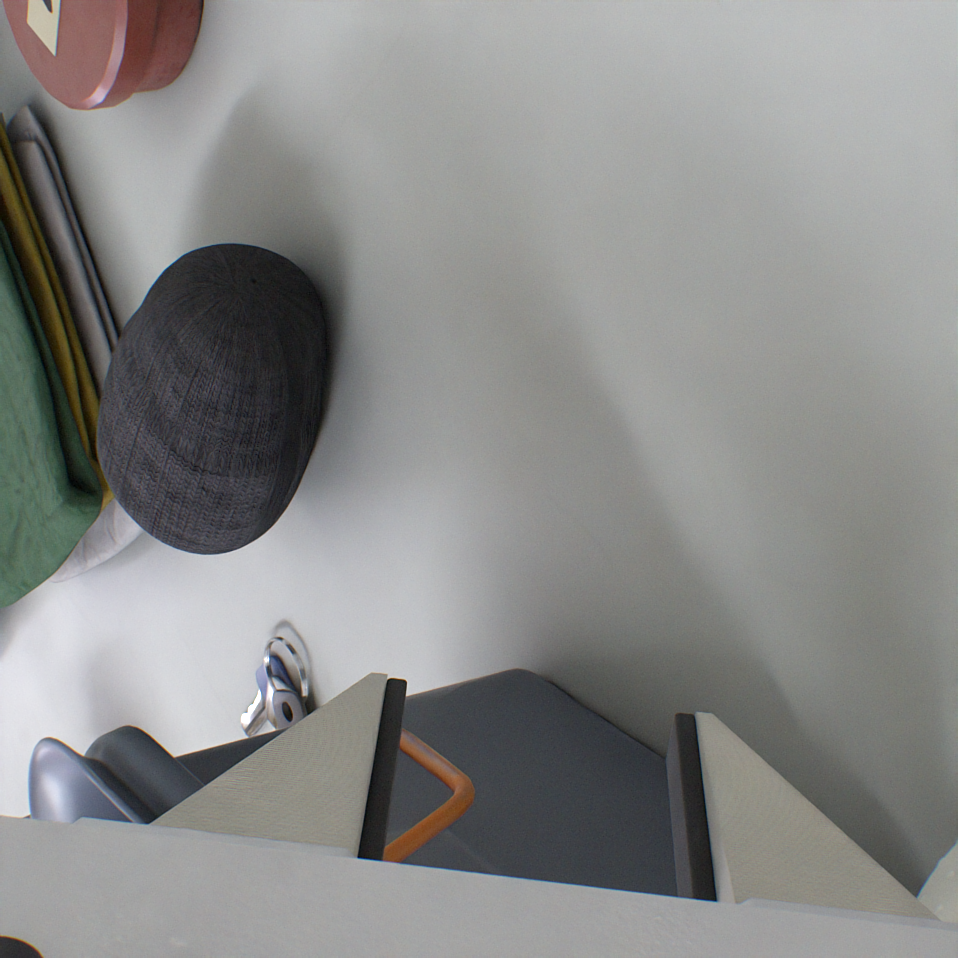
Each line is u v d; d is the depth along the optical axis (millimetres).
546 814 424
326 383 551
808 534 393
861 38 347
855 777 400
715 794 155
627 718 466
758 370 394
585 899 112
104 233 659
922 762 382
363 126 499
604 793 433
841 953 110
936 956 111
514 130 444
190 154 588
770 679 416
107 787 394
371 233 509
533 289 453
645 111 403
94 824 134
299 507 586
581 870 403
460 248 475
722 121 384
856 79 351
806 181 368
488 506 495
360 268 519
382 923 108
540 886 113
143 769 408
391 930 108
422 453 516
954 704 370
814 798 413
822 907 134
